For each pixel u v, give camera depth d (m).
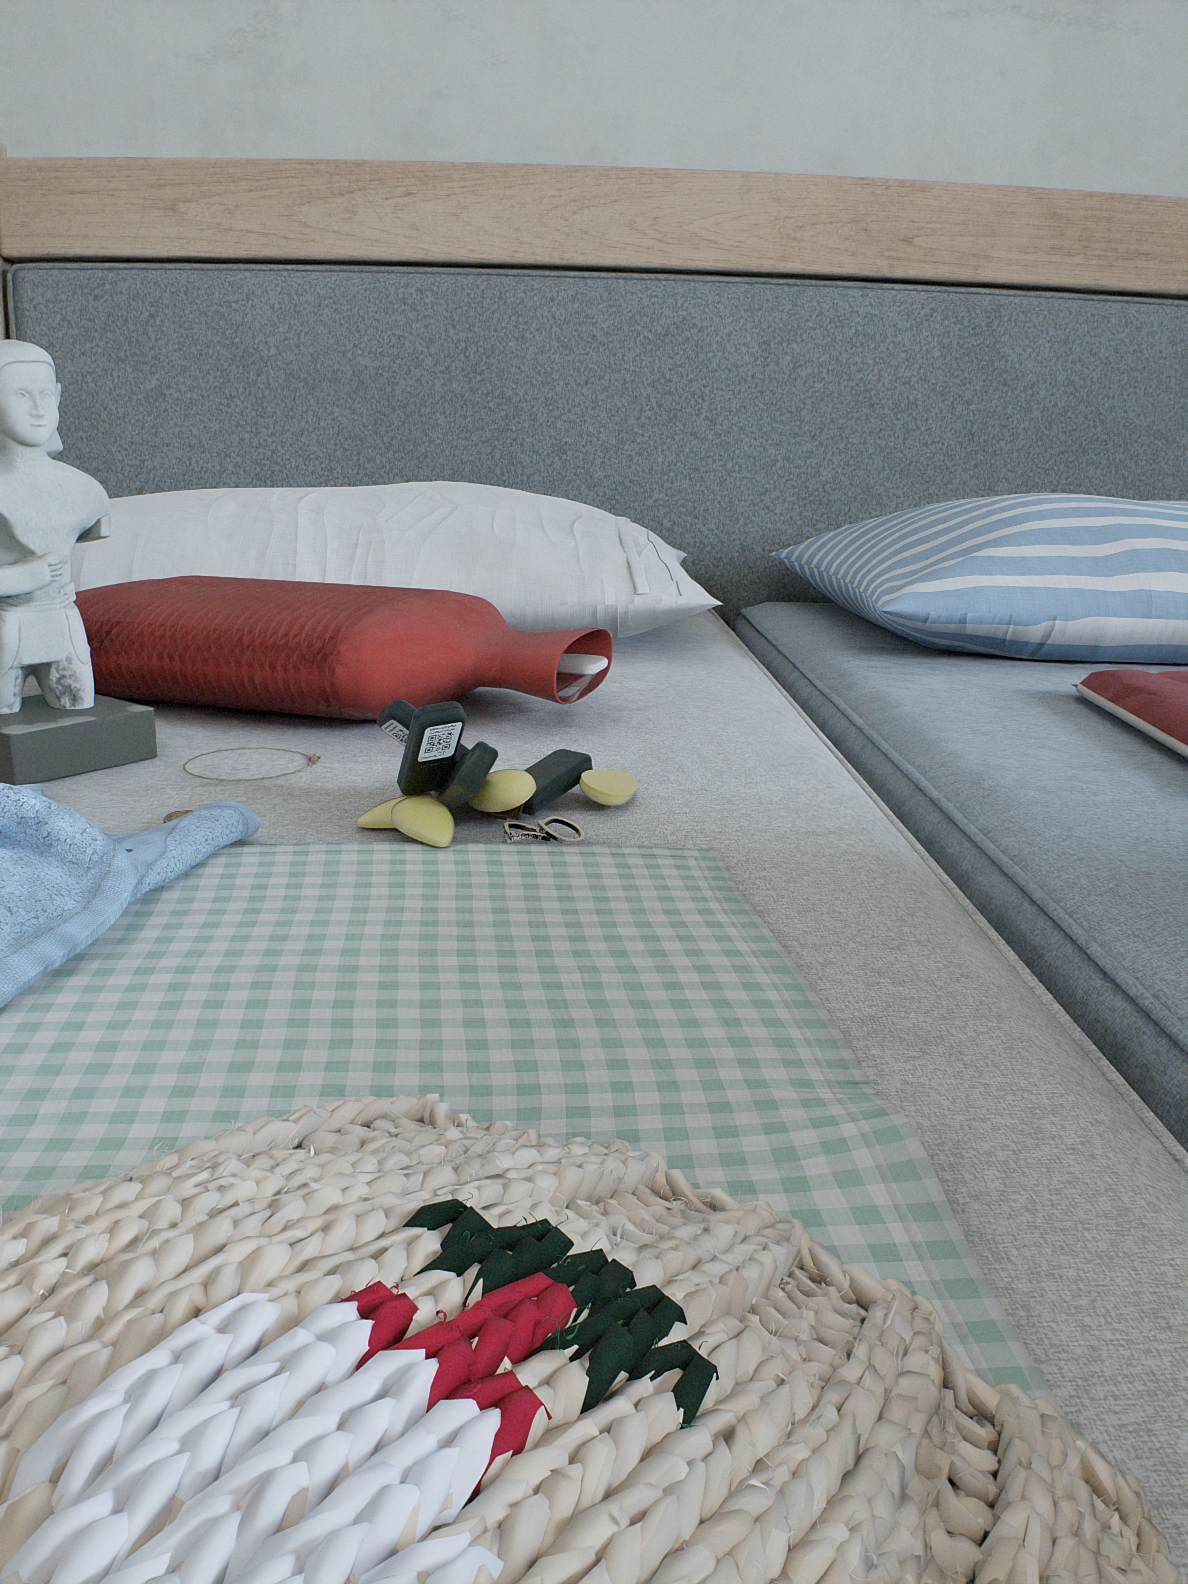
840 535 1.167
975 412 1.290
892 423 1.294
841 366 1.272
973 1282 0.228
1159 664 0.962
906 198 1.235
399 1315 0.135
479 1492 0.119
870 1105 0.284
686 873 0.448
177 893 0.414
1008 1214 0.254
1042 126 1.271
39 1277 0.141
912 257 1.251
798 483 1.312
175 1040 0.313
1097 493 1.316
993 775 0.611
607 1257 0.165
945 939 0.403
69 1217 0.153
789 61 1.249
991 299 1.263
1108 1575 0.147
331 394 1.271
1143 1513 0.159
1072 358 1.275
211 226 1.226
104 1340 0.132
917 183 1.232
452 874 0.440
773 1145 0.273
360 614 0.653
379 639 0.631
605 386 1.273
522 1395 0.126
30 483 0.544
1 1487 0.117
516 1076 0.301
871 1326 0.167
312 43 1.233
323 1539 0.108
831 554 1.138
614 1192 0.197
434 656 0.650
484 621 0.710
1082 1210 0.256
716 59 1.247
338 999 0.340
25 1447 0.120
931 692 0.814
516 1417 0.123
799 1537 0.122
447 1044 0.316
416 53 1.239
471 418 1.281
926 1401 0.153
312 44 1.233
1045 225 1.245
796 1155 0.268
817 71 1.252
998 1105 0.299
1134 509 0.984
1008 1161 0.274
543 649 0.651
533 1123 0.281
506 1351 0.136
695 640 1.009
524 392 1.274
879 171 1.281
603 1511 0.115
